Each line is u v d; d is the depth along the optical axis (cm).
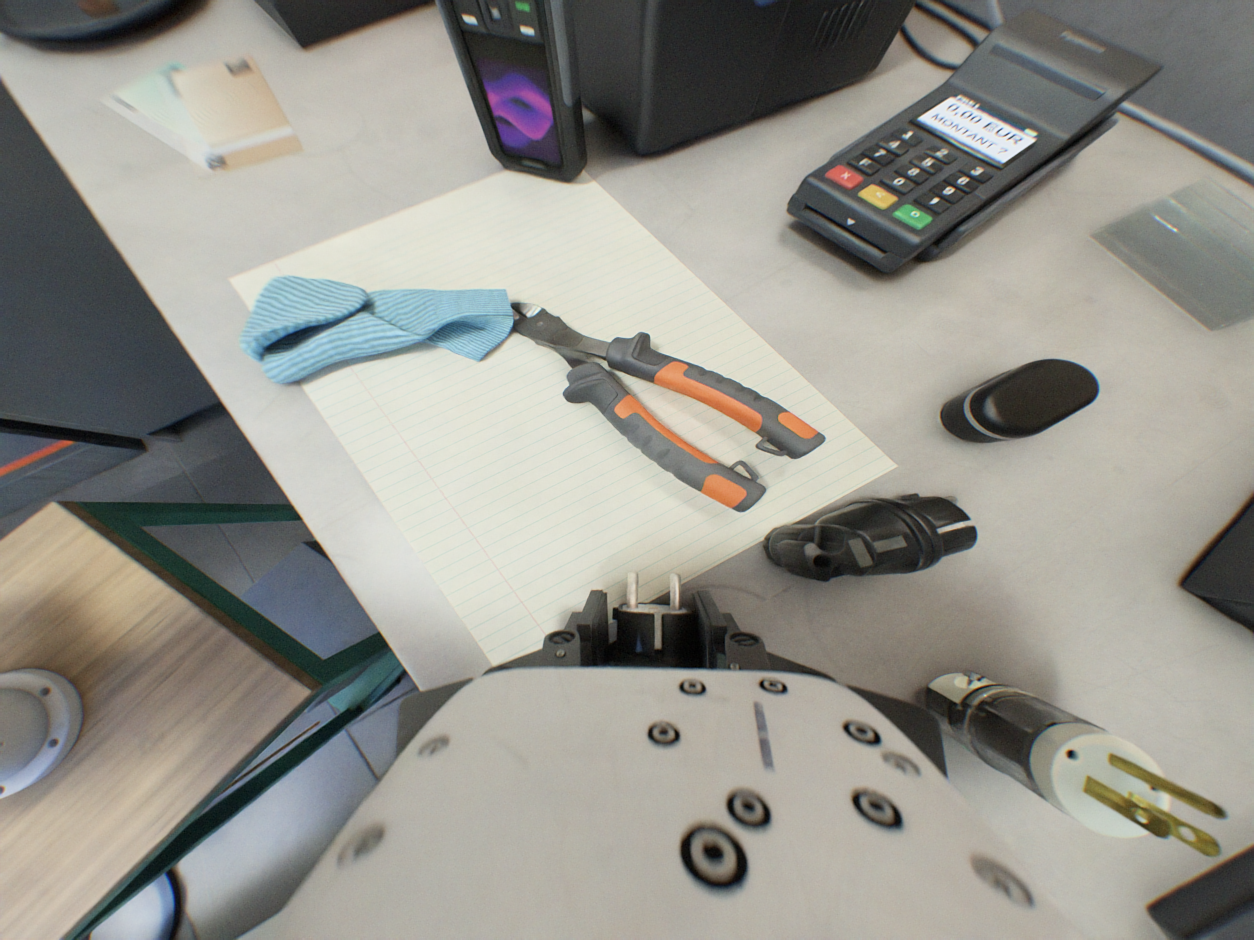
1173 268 22.4
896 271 22.5
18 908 30.0
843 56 23.6
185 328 22.0
